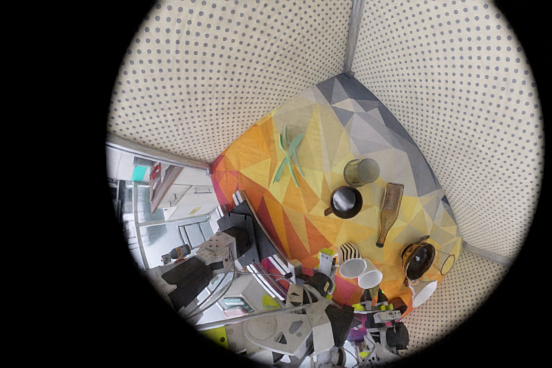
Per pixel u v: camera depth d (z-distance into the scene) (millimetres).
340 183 351
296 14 169
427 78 210
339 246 286
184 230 460
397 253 262
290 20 177
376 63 334
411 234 282
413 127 363
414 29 145
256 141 392
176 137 165
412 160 369
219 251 125
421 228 284
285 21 173
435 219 288
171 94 100
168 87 85
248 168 362
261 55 220
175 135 159
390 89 362
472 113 133
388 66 302
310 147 385
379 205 326
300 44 260
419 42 161
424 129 317
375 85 416
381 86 391
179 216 445
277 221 310
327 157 375
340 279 240
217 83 188
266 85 316
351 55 392
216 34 101
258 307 333
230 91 237
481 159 137
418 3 86
